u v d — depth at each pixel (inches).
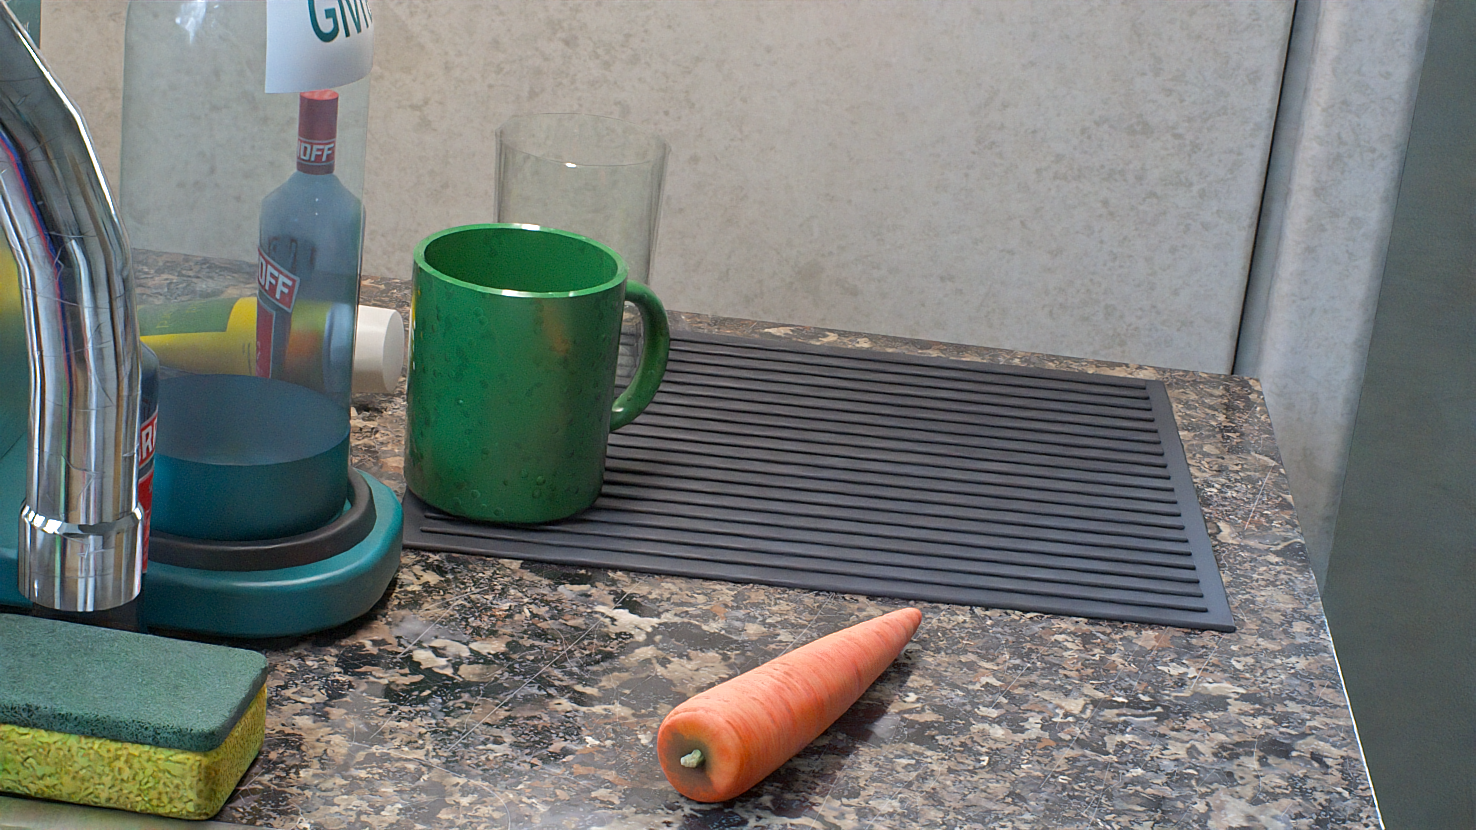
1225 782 42.79
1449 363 88.08
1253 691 45.49
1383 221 58.32
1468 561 90.22
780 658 42.33
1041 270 58.96
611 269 48.14
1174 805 42.03
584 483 47.92
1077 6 57.10
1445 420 88.70
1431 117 85.55
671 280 59.42
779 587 47.11
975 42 57.44
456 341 46.55
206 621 43.14
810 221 58.85
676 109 58.20
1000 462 52.26
